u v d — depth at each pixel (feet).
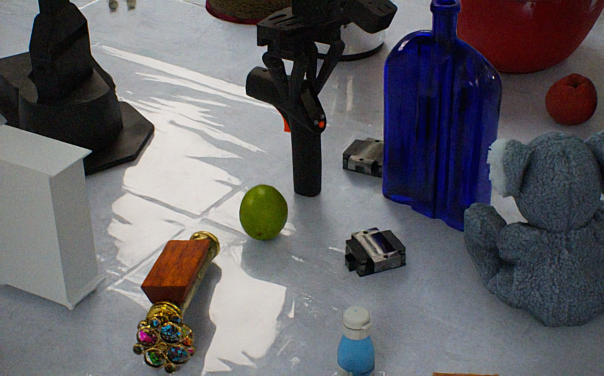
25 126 4.944
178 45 5.960
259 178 4.779
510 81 5.526
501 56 5.420
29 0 6.512
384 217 4.504
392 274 4.173
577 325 3.854
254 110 5.314
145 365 3.761
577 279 3.795
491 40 5.355
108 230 4.458
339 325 3.921
